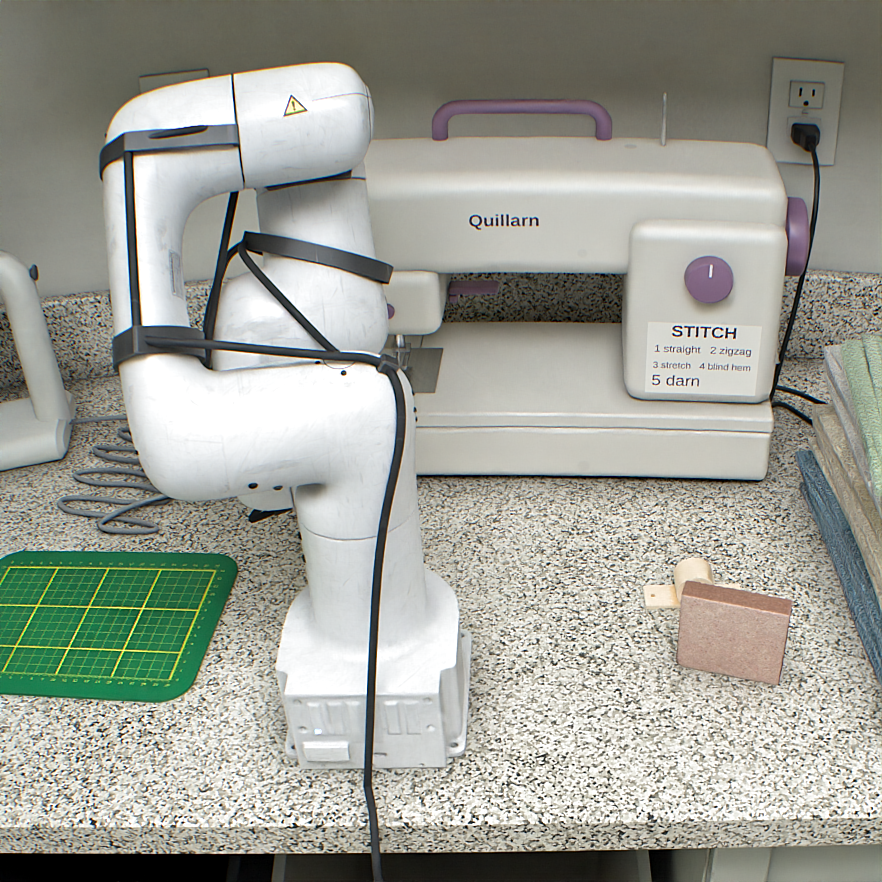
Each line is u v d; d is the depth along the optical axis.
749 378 1.051
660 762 0.901
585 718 0.928
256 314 0.807
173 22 0.995
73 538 1.073
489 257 0.983
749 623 0.916
